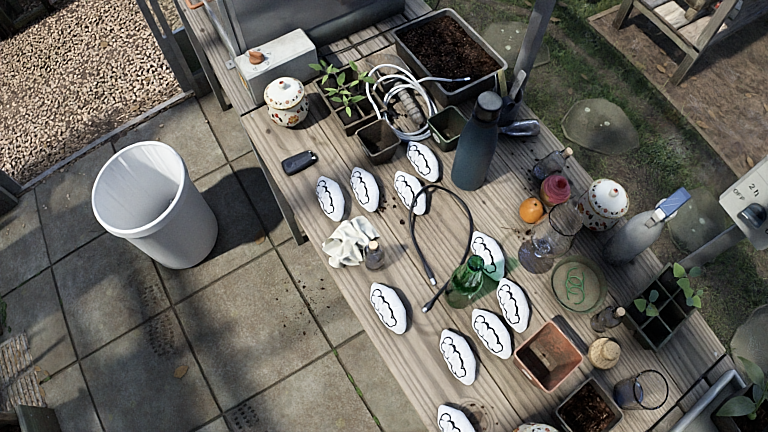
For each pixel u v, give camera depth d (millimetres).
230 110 2059
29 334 1606
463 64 1072
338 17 1111
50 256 1751
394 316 846
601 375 828
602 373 830
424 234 947
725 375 802
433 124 1014
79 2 2447
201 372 1582
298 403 1545
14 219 1823
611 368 834
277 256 1769
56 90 2143
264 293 1708
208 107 2066
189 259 1671
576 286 896
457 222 959
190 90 2107
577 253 932
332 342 1636
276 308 1685
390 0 1154
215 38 1180
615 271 916
